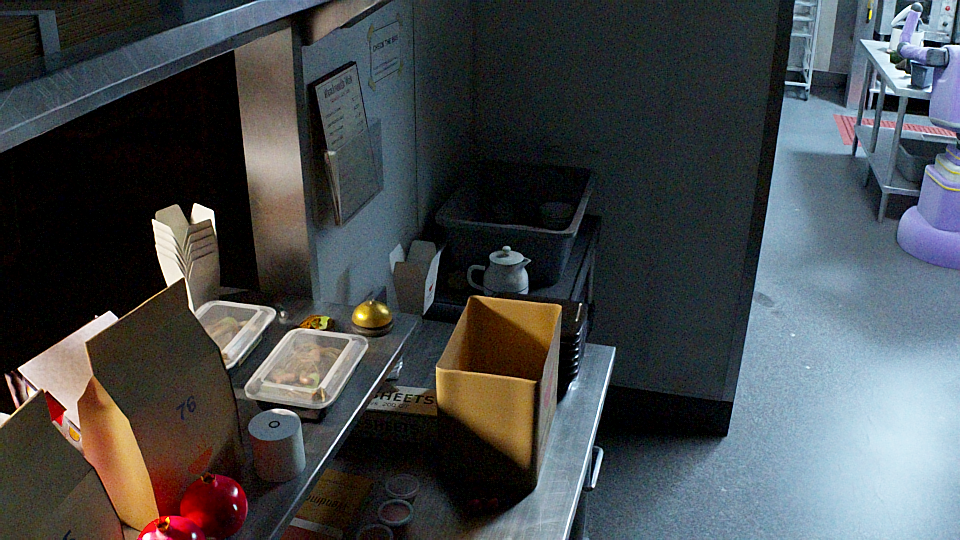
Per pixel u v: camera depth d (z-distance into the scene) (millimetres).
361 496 1539
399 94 2148
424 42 2279
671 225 2819
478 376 1487
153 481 1106
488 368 1809
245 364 1564
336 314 1735
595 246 2815
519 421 1511
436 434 1681
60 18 649
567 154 2809
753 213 2718
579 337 1795
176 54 733
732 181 2694
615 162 2776
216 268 1691
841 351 3639
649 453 3027
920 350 3640
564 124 2766
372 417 1687
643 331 3019
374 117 2007
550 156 2828
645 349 3049
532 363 1779
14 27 599
